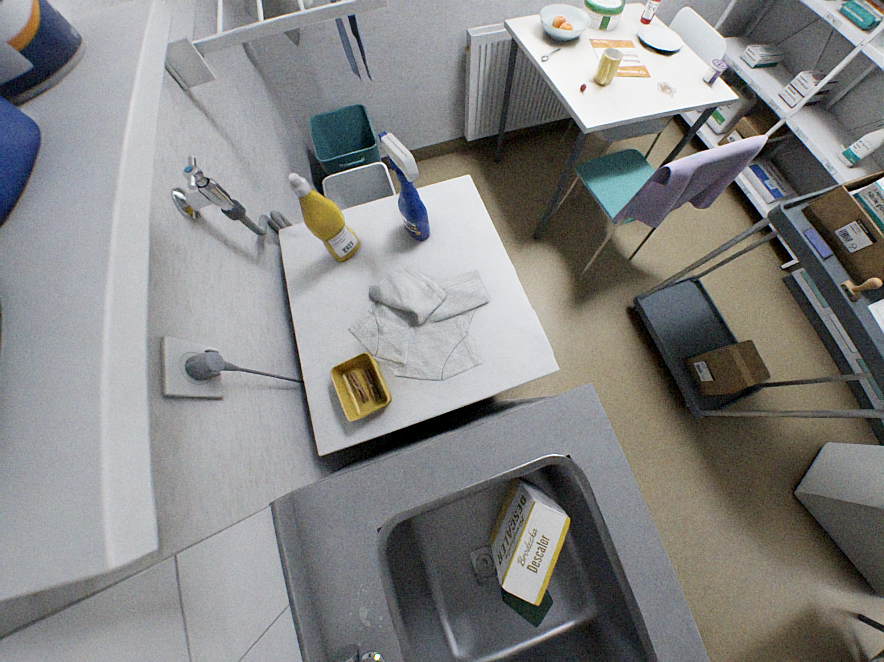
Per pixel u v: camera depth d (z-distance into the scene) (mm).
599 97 953
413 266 626
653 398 1360
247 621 290
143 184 155
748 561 1136
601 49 1038
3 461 96
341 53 1136
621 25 1104
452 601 522
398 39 1156
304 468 524
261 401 469
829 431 1295
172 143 434
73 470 96
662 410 1342
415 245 642
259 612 310
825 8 997
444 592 527
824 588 1084
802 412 804
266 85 1035
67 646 152
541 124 1840
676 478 1250
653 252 1606
